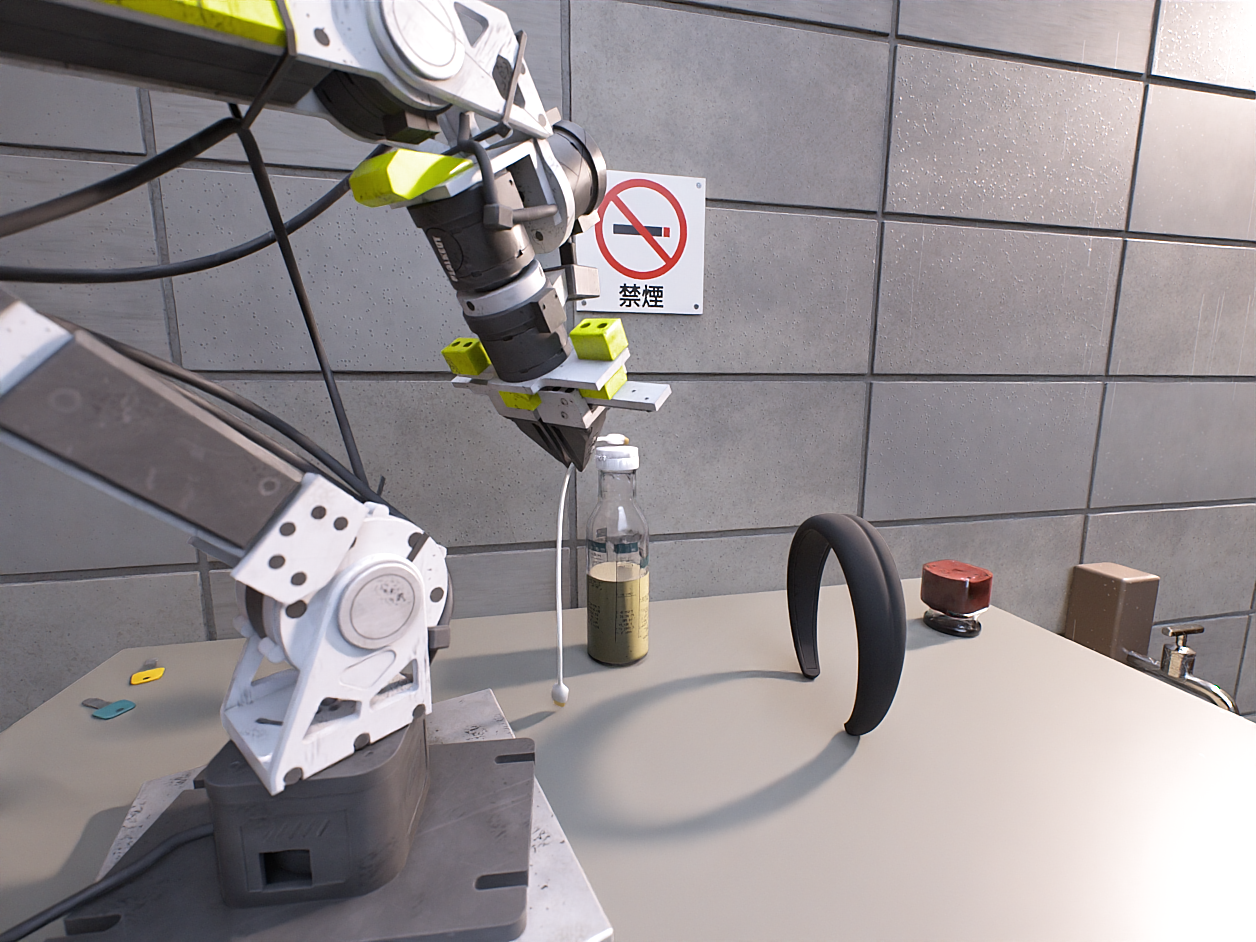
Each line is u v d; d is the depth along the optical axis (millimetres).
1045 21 656
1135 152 718
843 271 648
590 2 545
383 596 250
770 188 614
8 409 157
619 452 475
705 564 669
